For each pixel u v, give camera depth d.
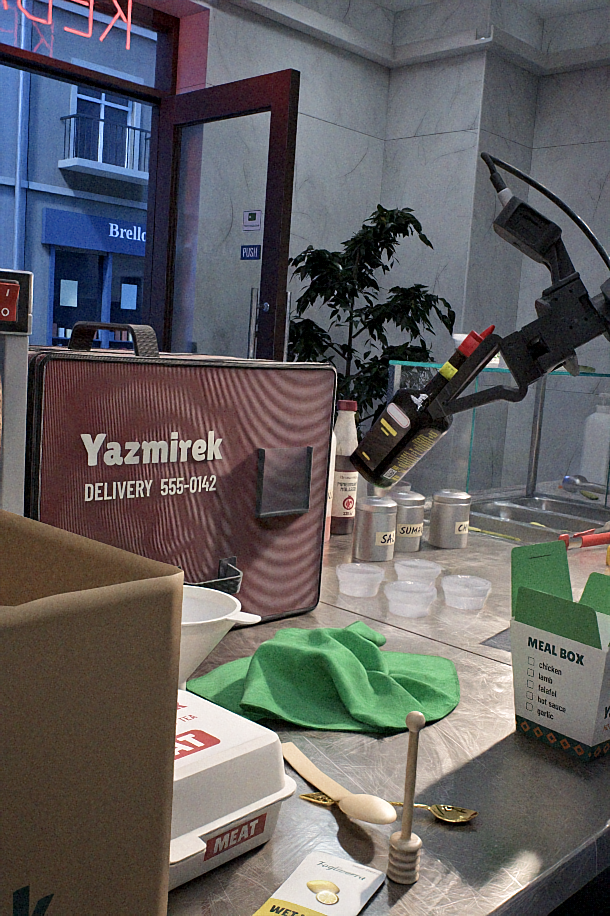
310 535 1.113
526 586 0.825
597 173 3.970
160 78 3.583
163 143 3.527
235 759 0.572
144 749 0.353
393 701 0.836
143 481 0.924
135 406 0.906
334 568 1.367
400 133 4.167
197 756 0.565
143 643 0.345
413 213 4.137
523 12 3.991
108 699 0.337
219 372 0.978
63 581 0.416
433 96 4.032
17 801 0.313
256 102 3.146
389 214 3.600
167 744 0.361
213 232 3.588
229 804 0.567
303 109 3.839
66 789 0.328
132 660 0.343
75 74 3.282
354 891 0.554
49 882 0.328
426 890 0.567
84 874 0.339
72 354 0.852
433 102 4.033
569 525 1.940
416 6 4.066
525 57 3.900
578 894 0.925
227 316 3.699
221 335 3.690
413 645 1.037
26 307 0.775
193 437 0.962
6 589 0.450
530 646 0.795
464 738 0.796
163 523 0.947
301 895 0.545
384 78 4.171
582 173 4.019
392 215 3.541
